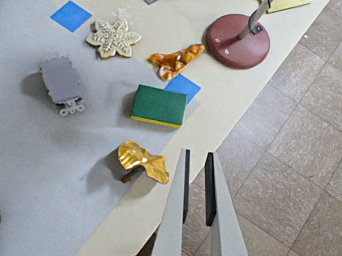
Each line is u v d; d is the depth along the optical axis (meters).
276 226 1.227
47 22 0.508
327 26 1.562
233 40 0.536
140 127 0.483
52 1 0.522
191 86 0.517
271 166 1.296
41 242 0.415
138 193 0.455
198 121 0.503
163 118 0.469
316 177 1.316
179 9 0.559
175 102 0.479
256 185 1.262
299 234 1.233
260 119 1.351
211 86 0.525
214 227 0.099
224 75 0.535
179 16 0.555
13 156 0.440
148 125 0.486
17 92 0.467
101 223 0.435
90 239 0.427
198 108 0.510
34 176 0.437
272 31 0.579
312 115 1.399
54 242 0.418
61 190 0.438
